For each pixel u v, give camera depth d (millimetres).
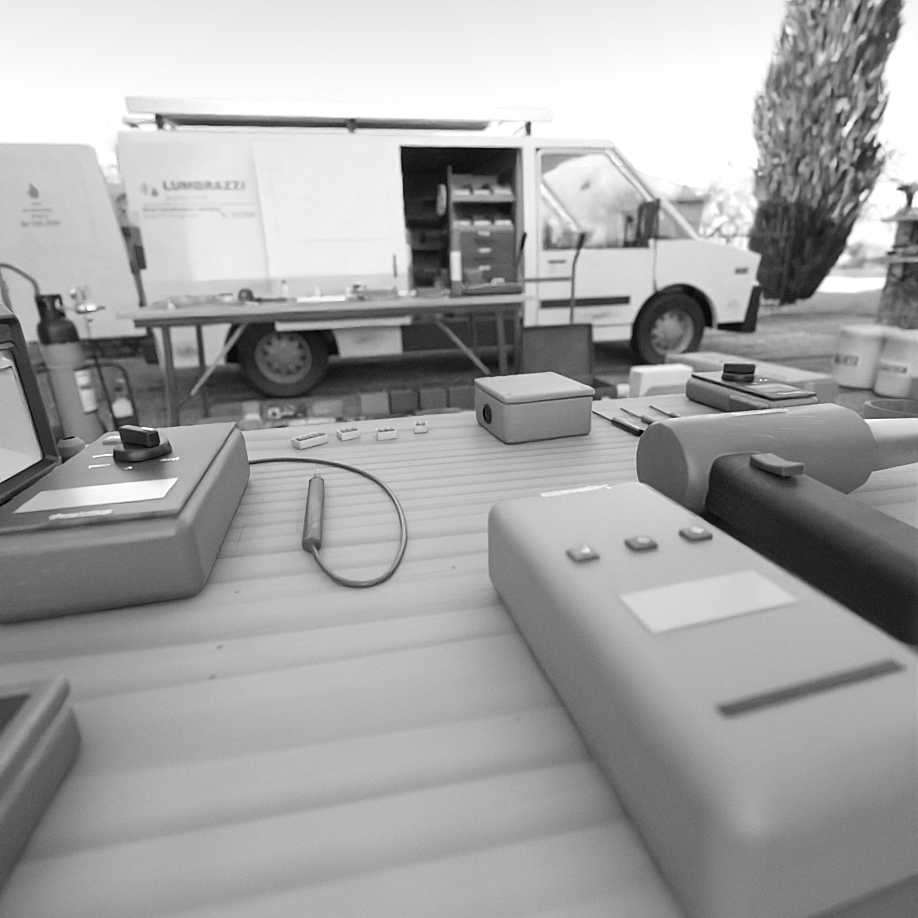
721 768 132
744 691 153
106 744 209
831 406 385
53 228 3694
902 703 148
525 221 4313
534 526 253
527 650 252
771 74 8726
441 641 260
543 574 222
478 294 2498
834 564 255
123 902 156
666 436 356
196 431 423
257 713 221
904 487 414
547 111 4209
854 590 246
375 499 422
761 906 130
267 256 3883
